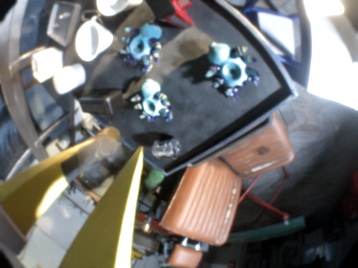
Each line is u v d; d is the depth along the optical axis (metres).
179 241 2.559
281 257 2.935
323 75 0.118
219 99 0.261
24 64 0.210
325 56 0.091
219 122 0.295
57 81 0.238
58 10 0.149
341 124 0.585
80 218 1.615
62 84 0.248
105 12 0.138
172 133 0.362
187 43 0.207
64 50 0.270
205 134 0.329
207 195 0.727
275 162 0.708
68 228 1.356
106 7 0.138
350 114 0.433
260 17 0.408
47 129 0.709
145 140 0.416
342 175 0.827
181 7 0.124
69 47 0.260
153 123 0.360
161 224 0.576
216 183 0.795
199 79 0.247
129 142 0.444
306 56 0.134
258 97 0.226
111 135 0.072
